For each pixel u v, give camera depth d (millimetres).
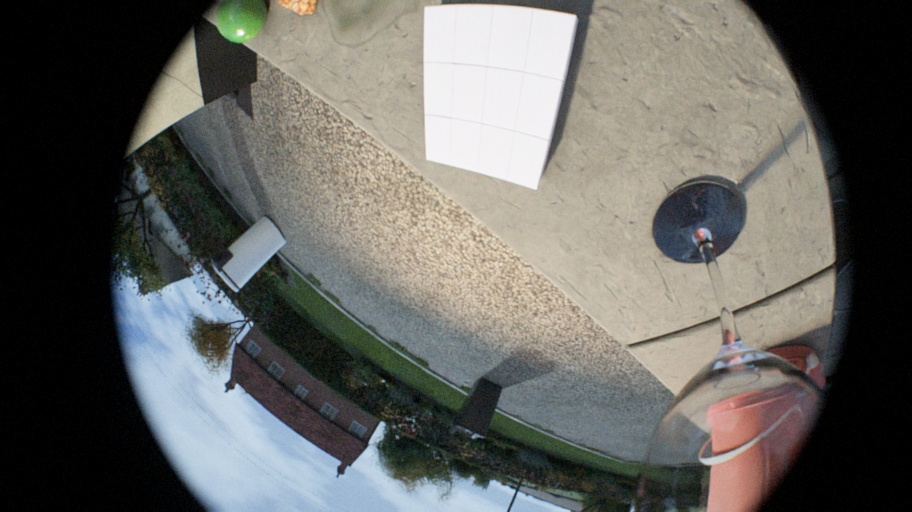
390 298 1675
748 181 97
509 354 1527
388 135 188
